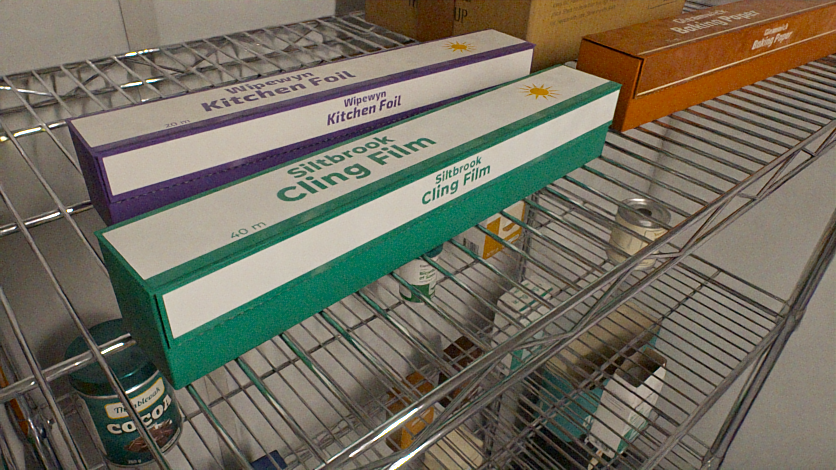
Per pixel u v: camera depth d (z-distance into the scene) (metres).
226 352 0.247
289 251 0.243
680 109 0.492
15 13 0.509
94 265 0.662
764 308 0.892
